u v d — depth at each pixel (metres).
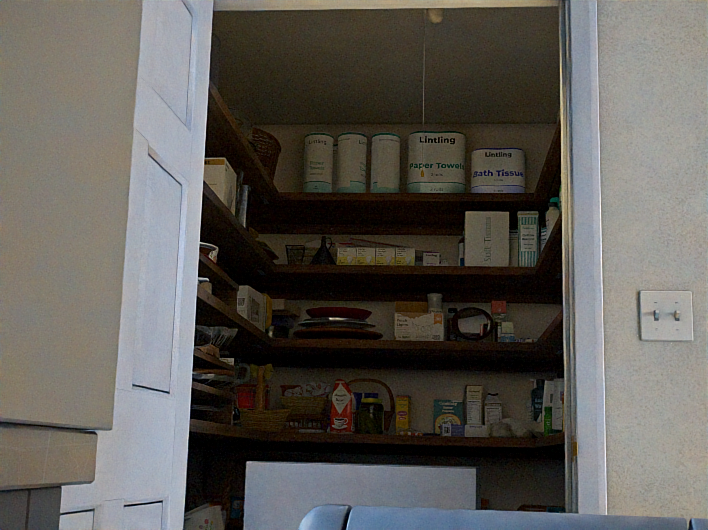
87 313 0.391
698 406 2.205
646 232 2.288
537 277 4.091
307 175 4.259
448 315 4.512
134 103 0.448
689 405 2.207
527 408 4.253
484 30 3.656
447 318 4.272
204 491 4.460
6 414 0.318
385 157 4.235
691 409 2.205
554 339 3.594
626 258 2.281
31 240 0.336
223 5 2.560
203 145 2.399
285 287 4.502
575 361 2.243
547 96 4.296
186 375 2.265
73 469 0.394
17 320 0.325
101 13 0.403
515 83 4.159
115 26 0.420
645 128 2.334
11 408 0.321
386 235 4.608
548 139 4.626
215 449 4.453
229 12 3.565
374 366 4.460
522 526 0.762
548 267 3.876
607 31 2.388
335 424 4.095
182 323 2.233
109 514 1.795
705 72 2.347
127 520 1.901
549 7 3.457
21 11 0.325
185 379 2.257
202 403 3.358
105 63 0.408
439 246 4.576
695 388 2.212
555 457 4.316
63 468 0.383
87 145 0.388
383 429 4.103
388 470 2.550
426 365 4.440
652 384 2.222
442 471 2.530
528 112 4.499
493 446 3.970
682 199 2.295
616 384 2.229
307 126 4.743
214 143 3.457
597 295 2.256
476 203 4.165
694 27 2.370
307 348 4.120
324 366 4.480
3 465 0.330
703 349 2.227
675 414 2.206
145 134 1.982
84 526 1.694
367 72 4.084
